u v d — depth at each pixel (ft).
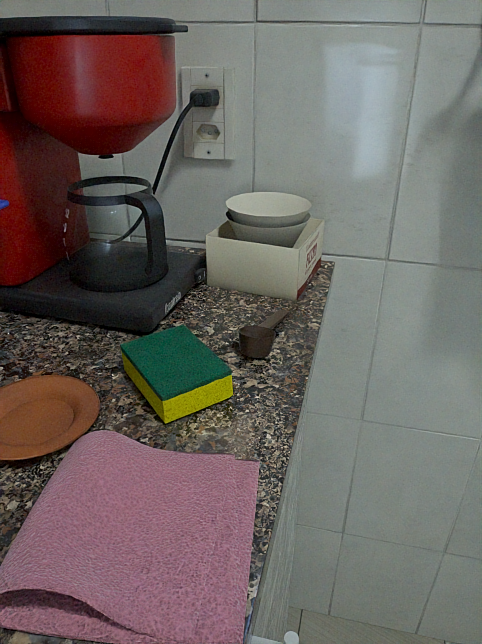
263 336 1.771
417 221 2.297
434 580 3.428
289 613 3.914
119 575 0.984
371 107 2.115
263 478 1.256
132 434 1.391
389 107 2.098
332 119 2.175
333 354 2.744
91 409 1.413
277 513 1.187
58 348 1.771
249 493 1.199
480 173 2.135
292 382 1.609
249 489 1.210
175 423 1.433
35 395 1.494
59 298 1.878
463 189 2.183
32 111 1.578
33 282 1.984
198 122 2.290
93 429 1.407
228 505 1.153
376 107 2.110
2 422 1.402
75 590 0.893
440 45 1.946
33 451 1.266
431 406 2.754
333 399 2.887
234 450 1.341
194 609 0.937
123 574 0.989
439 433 2.830
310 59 2.082
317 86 2.126
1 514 1.148
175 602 0.949
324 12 1.986
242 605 0.957
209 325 1.922
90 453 1.179
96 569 0.978
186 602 0.949
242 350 1.701
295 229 2.079
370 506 3.223
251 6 2.036
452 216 2.249
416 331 2.562
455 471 2.928
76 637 0.898
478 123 2.046
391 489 3.111
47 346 1.782
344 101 2.129
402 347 2.624
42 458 1.306
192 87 2.221
